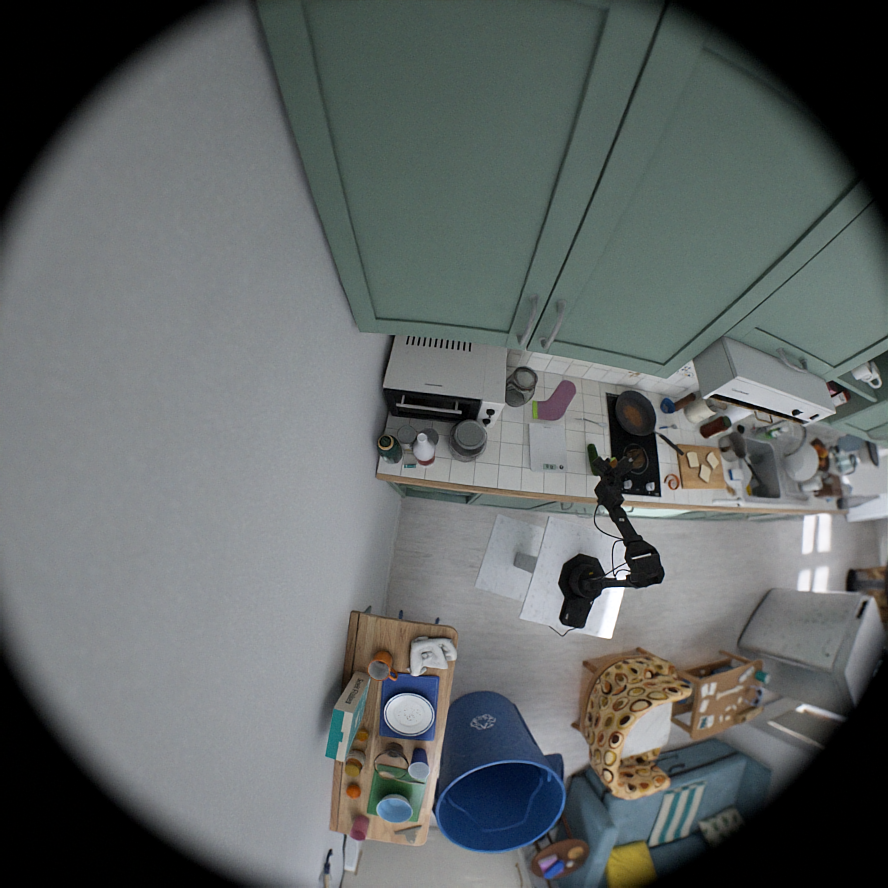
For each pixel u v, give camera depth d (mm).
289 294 408
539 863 699
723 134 181
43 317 94
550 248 425
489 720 1200
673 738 1324
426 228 432
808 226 218
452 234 438
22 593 80
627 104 199
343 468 791
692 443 1224
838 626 862
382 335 1006
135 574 184
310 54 174
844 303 284
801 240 239
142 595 189
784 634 1211
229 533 334
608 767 843
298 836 384
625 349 640
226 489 327
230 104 171
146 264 166
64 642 102
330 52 178
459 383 1012
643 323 545
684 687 983
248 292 314
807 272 276
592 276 468
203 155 175
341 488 790
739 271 349
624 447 1205
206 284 243
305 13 131
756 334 452
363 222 426
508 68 192
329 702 727
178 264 200
